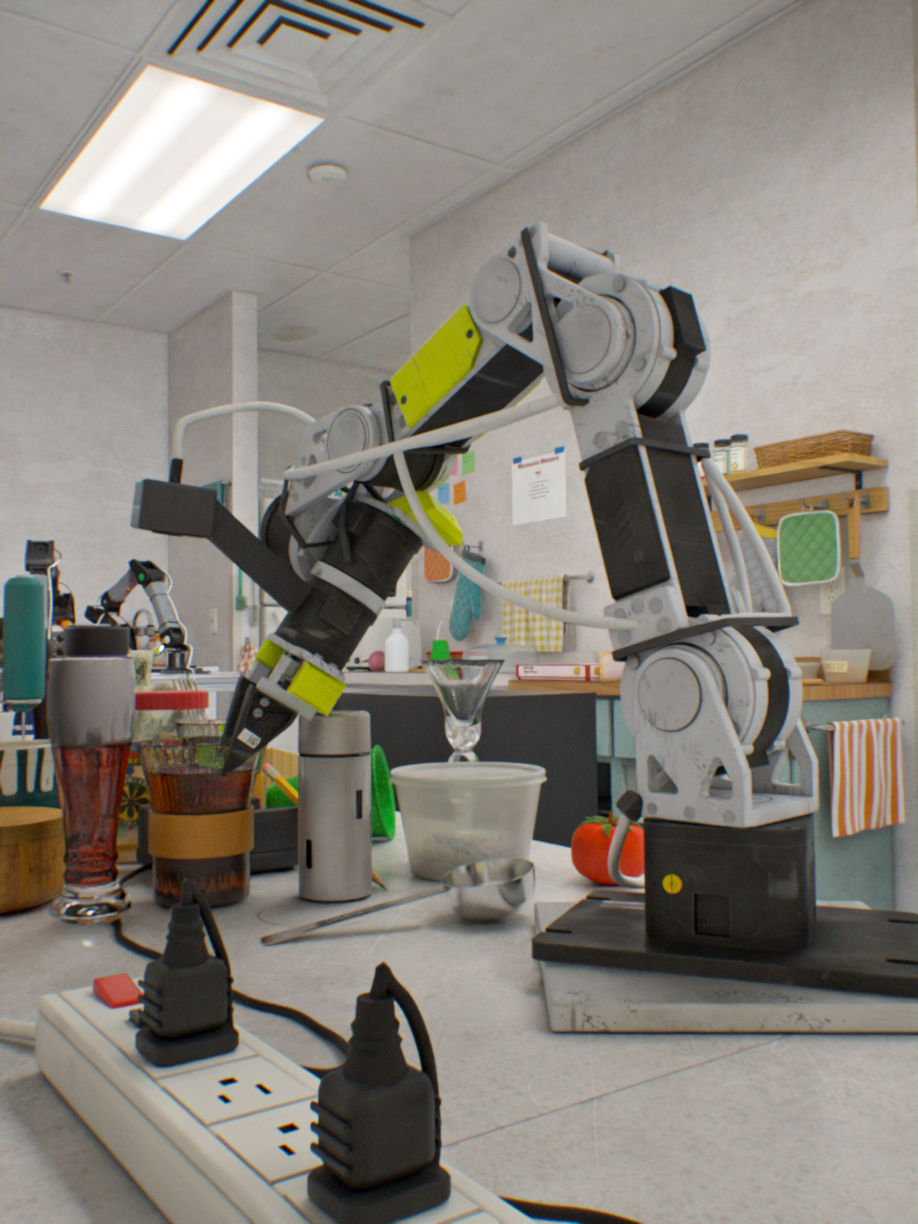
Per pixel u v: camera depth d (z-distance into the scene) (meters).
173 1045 0.356
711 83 3.019
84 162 3.608
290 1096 0.330
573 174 3.490
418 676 3.372
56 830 0.727
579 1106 0.396
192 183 3.776
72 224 4.132
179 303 5.060
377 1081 0.261
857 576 2.571
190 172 3.690
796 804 0.558
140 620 5.395
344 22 2.825
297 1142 0.299
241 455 4.873
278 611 4.975
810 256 2.742
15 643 0.942
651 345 0.576
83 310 5.149
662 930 0.541
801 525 2.654
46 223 4.120
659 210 3.175
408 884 0.784
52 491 5.176
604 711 2.799
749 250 2.902
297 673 0.692
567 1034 0.471
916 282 2.503
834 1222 0.314
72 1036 0.392
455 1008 0.507
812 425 2.730
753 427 2.882
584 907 0.612
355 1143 0.255
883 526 2.564
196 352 5.218
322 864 0.726
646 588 0.574
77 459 5.249
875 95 2.598
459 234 4.007
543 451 3.593
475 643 3.890
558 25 2.858
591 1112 0.391
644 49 2.976
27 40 2.904
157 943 0.628
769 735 0.555
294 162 3.633
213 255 4.462
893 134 2.557
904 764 2.511
